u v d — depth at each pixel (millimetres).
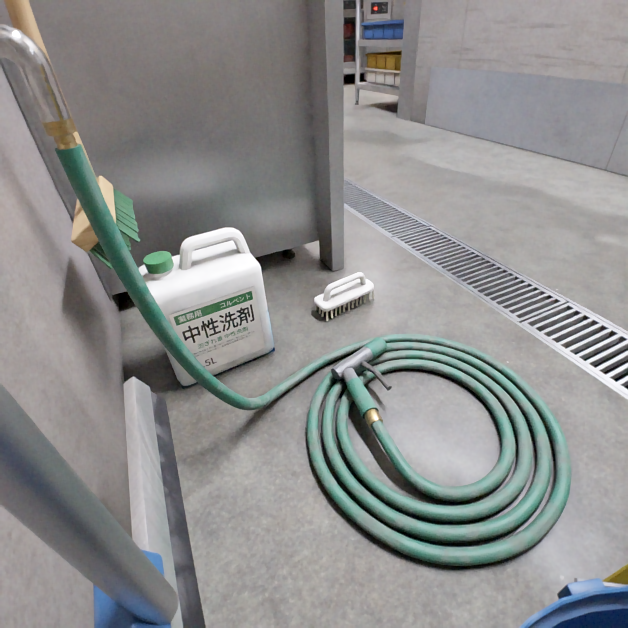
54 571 299
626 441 592
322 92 806
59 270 570
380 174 1707
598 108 1536
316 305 897
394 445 566
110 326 791
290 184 949
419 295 936
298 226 1023
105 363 658
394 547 479
